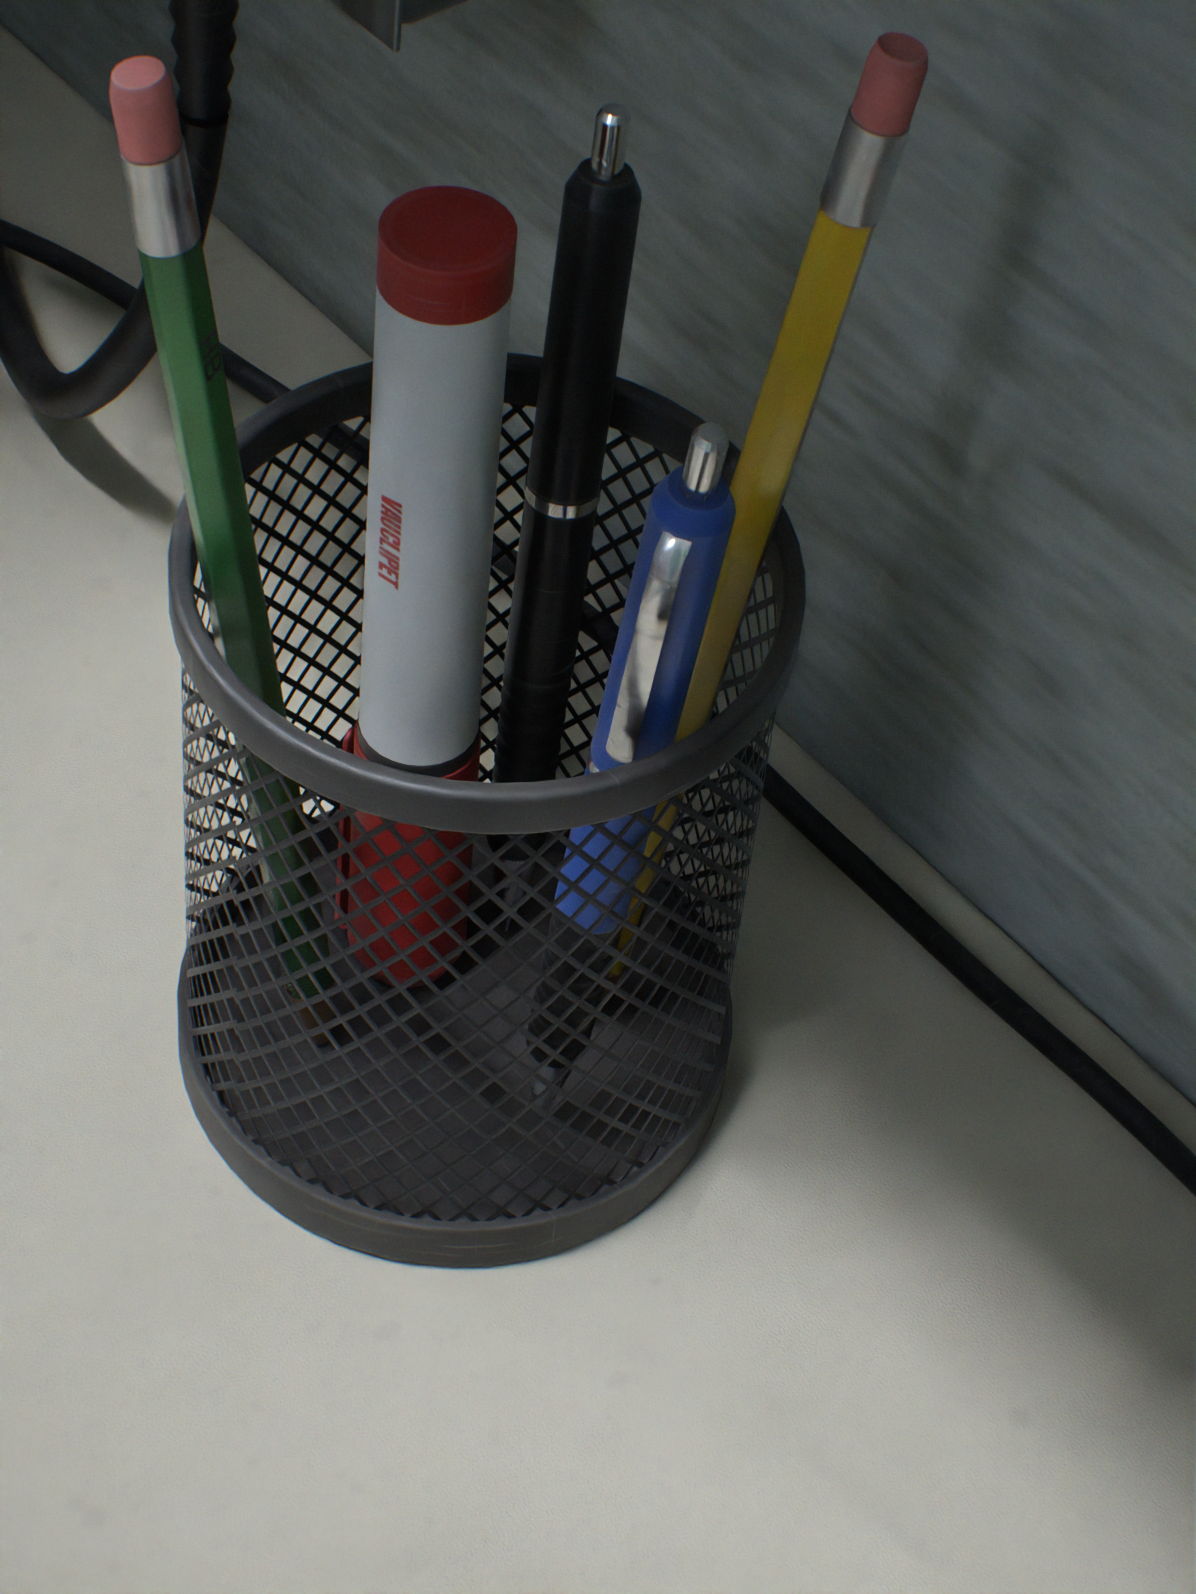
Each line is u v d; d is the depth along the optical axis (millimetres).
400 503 427
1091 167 431
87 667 543
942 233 461
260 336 602
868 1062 501
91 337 598
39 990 497
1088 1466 456
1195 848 476
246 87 597
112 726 534
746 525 425
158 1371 454
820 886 524
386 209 406
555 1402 456
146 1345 457
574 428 440
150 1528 438
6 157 632
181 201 373
